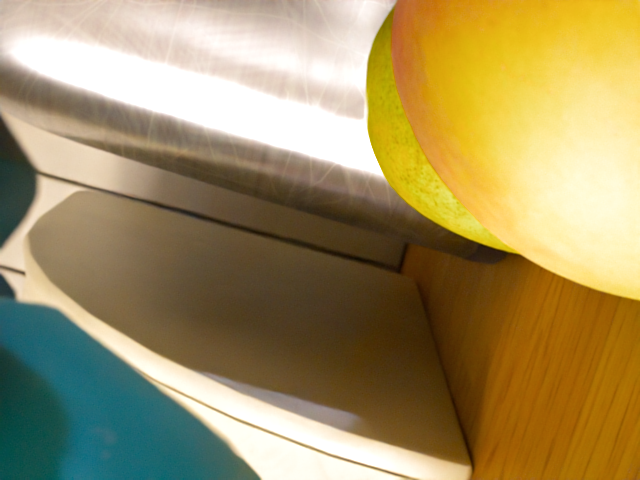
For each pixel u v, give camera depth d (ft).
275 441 1.205
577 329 0.941
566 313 0.988
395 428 1.215
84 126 1.164
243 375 1.247
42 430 0.197
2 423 0.199
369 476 1.189
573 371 0.919
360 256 2.268
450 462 1.167
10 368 0.208
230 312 1.473
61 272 1.433
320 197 1.170
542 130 0.410
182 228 1.875
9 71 1.135
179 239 1.792
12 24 1.108
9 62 1.128
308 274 1.804
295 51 1.088
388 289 1.857
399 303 1.782
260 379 1.250
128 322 1.314
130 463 0.194
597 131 0.398
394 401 1.304
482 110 0.426
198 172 1.190
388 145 0.757
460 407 1.330
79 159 2.228
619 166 0.401
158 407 0.211
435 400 1.349
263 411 1.189
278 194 1.184
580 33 0.388
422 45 0.446
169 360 1.236
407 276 2.144
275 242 1.969
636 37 0.379
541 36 0.397
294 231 2.257
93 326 1.302
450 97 0.438
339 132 1.112
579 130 0.401
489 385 1.211
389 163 0.767
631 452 0.735
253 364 1.294
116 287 1.438
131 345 1.264
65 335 0.225
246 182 1.179
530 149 0.418
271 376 1.270
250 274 1.700
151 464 0.196
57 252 1.519
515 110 0.414
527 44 0.401
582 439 0.846
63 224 1.677
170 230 1.836
